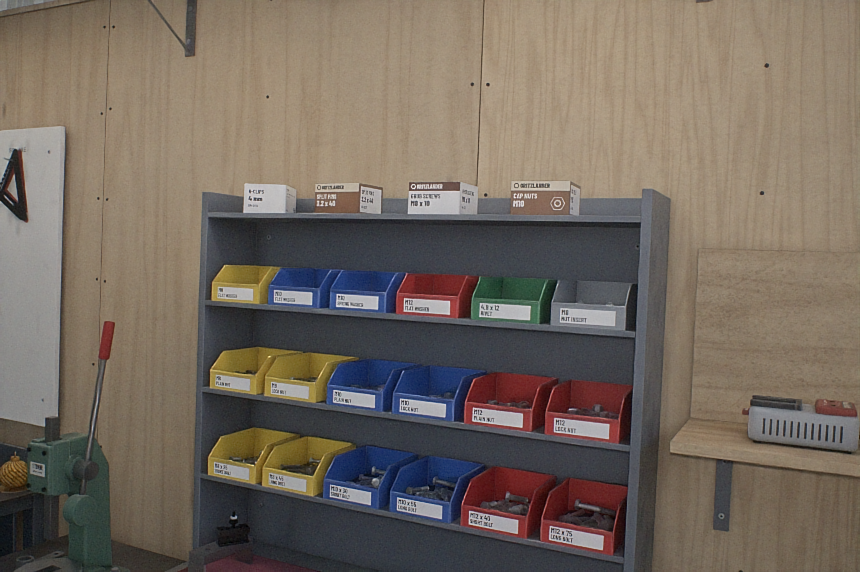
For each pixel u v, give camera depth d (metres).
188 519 2.161
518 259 1.715
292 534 1.990
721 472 1.536
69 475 1.862
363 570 1.878
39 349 2.376
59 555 2.110
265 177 2.033
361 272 1.817
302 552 1.977
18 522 2.487
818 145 1.461
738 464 1.529
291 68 1.995
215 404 1.918
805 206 1.472
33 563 1.914
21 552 2.135
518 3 1.723
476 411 1.557
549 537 1.494
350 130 1.918
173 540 2.187
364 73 1.899
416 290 1.713
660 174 1.592
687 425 1.477
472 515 1.564
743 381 1.507
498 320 1.536
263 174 2.036
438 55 1.811
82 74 2.337
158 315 2.204
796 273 1.464
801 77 1.473
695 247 1.562
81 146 2.340
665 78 1.585
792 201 1.482
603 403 1.620
